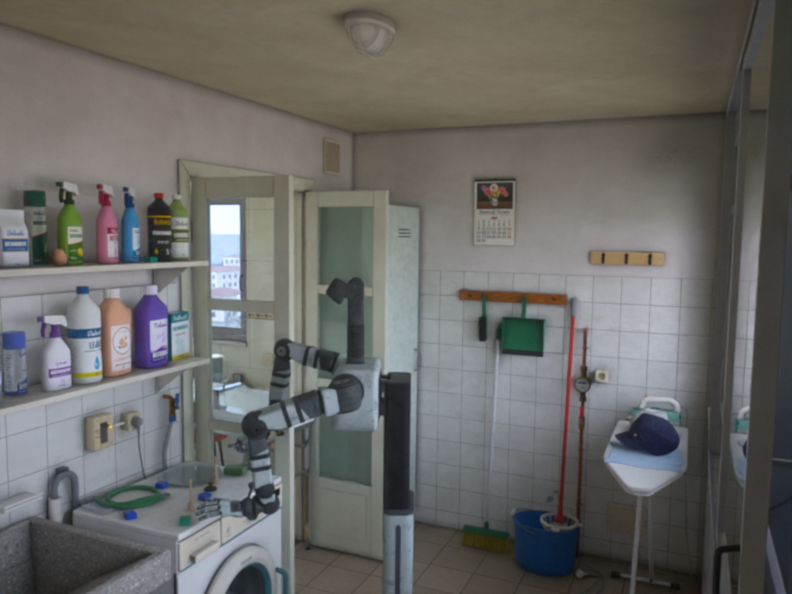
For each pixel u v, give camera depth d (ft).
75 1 6.261
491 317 13.285
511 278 13.063
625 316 12.276
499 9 6.352
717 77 8.933
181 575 7.248
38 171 7.461
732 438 5.348
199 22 6.844
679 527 12.196
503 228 13.018
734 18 6.537
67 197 7.429
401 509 7.888
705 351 11.789
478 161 13.142
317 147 12.874
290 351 8.806
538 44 7.493
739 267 5.581
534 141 12.681
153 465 9.270
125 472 8.810
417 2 6.186
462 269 13.448
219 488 8.491
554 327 12.807
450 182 13.403
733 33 7.014
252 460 7.148
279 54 8.030
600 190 12.278
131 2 6.271
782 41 3.216
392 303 12.629
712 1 6.075
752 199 4.624
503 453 13.411
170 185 9.338
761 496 3.409
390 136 13.837
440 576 11.985
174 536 7.180
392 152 13.848
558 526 11.944
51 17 6.736
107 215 7.726
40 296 7.537
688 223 11.737
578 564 12.481
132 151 8.683
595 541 12.821
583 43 7.436
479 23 6.777
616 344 12.379
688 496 12.092
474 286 13.374
